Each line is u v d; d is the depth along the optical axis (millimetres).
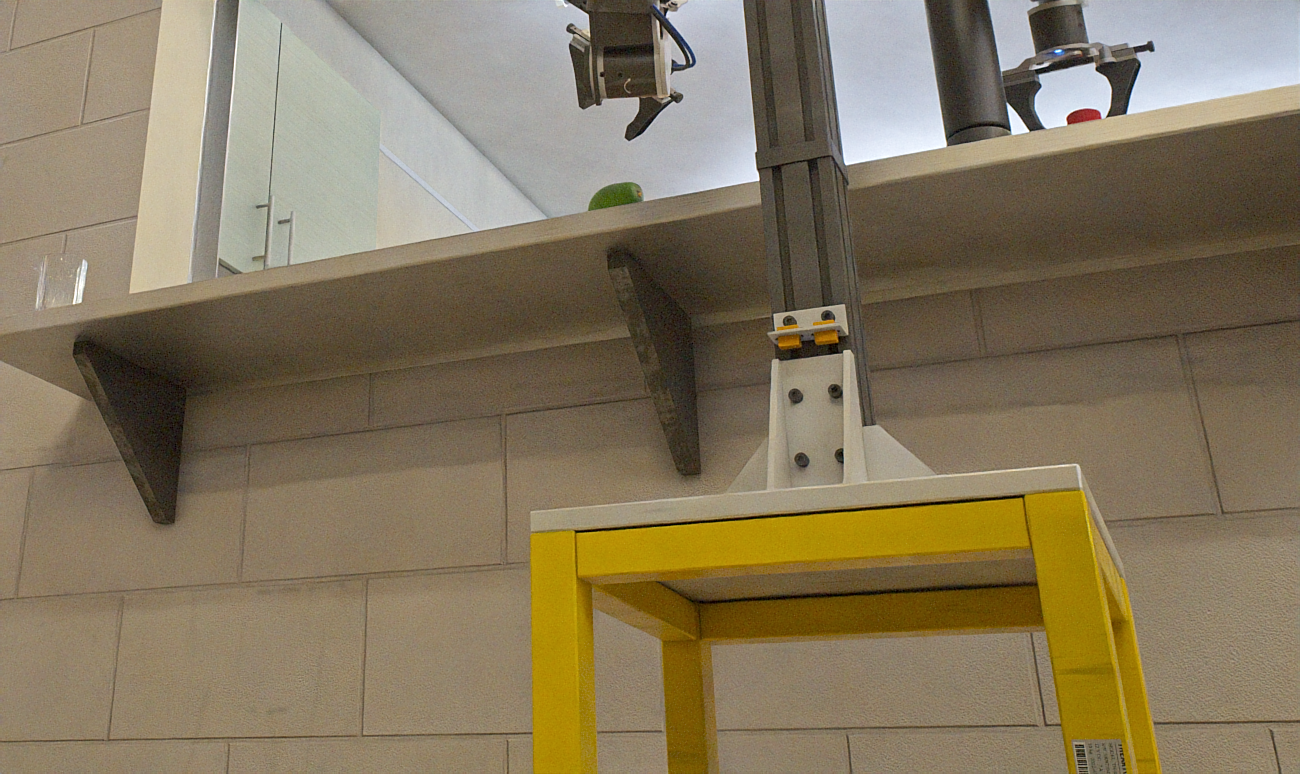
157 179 2510
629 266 1710
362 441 2058
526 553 1875
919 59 4813
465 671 1850
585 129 5328
